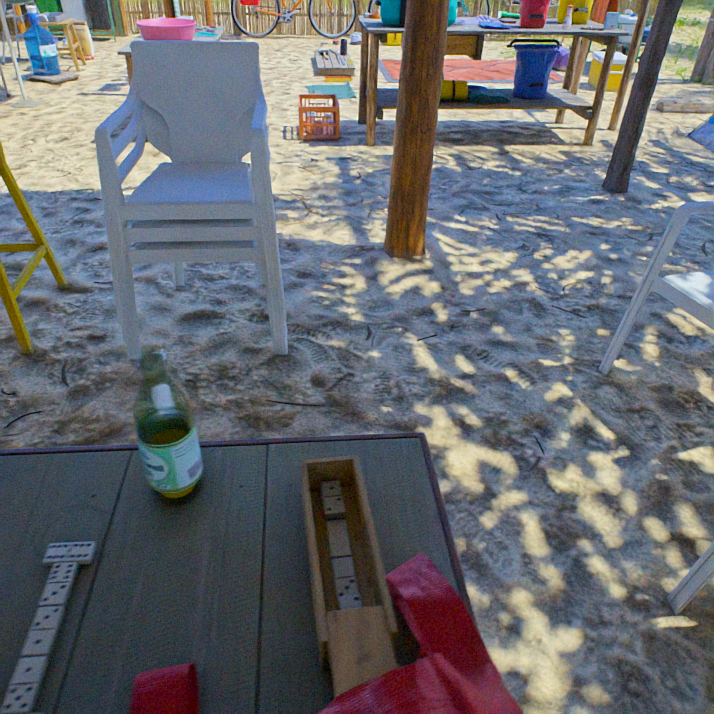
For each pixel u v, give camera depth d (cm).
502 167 403.1
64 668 54.3
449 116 508.8
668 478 175.9
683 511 166.3
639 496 170.3
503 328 240.4
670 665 131.0
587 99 571.8
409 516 69.2
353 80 621.7
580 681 127.7
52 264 249.7
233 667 54.7
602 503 167.8
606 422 195.6
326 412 196.5
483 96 433.2
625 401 204.6
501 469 177.7
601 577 148.4
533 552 154.3
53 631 56.2
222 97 217.7
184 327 236.6
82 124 466.9
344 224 320.9
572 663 130.9
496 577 148.0
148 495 70.9
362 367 216.9
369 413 196.6
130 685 53.2
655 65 318.4
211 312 246.3
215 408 197.1
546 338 235.1
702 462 181.3
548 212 340.1
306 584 61.8
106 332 232.5
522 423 194.5
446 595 56.8
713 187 380.6
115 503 69.9
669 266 287.9
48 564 62.5
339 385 208.2
